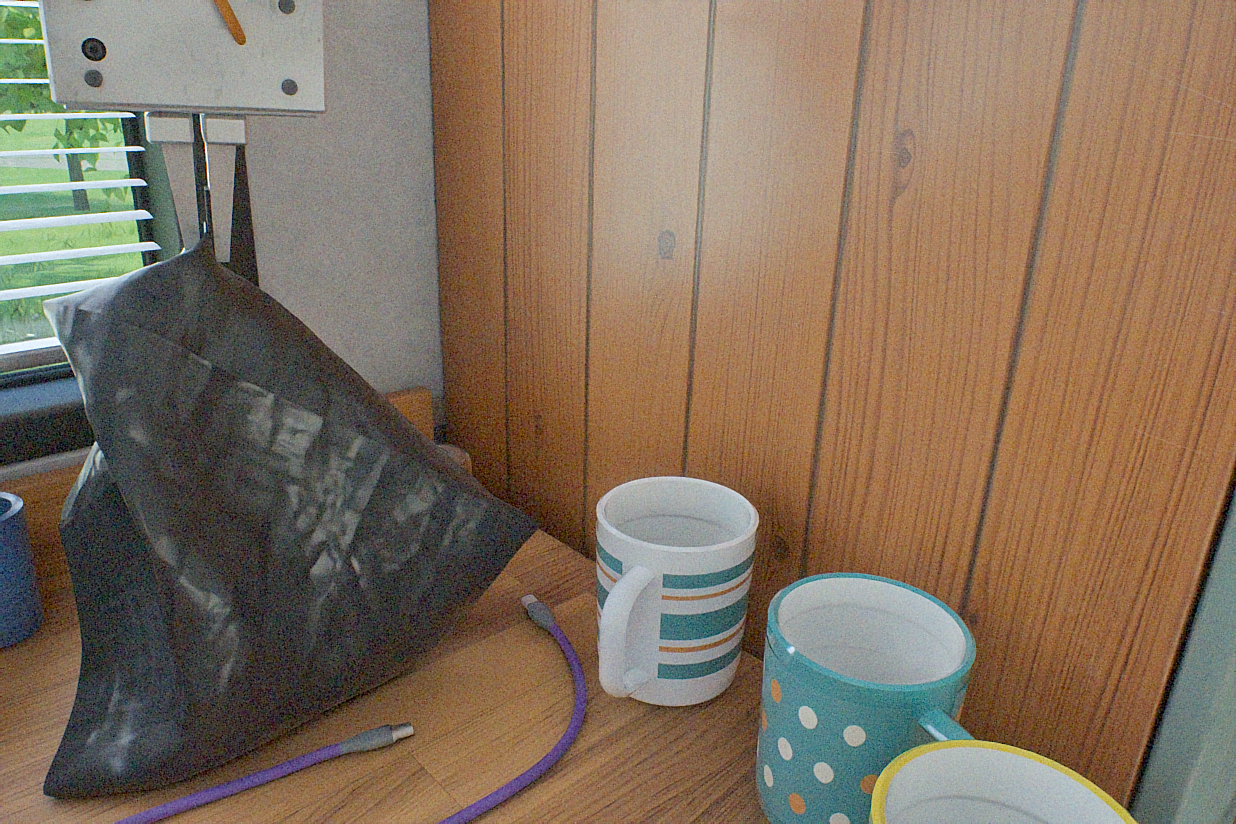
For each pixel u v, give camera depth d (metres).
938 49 0.357
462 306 0.668
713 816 0.377
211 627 0.355
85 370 0.341
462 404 0.701
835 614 0.393
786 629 0.381
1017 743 0.401
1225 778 0.467
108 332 0.344
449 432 0.726
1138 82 0.306
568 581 0.553
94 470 0.431
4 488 0.506
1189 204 0.303
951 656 0.359
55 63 0.305
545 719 0.432
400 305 0.672
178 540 0.347
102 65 0.312
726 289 0.471
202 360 0.366
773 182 0.433
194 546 0.352
